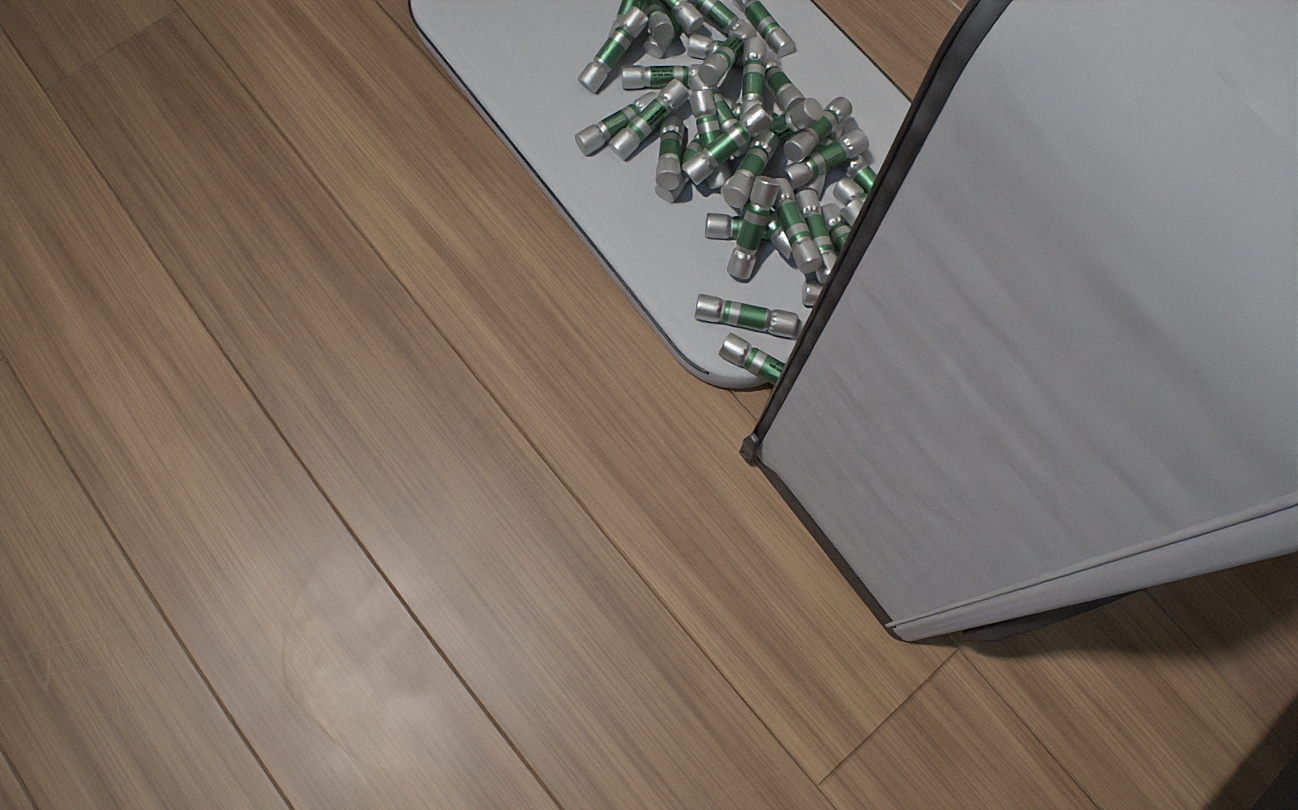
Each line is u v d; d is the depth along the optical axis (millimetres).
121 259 485
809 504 421
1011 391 225
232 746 411
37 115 512
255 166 507
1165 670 443
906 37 558
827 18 534
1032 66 163
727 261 477
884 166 217
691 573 448
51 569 431
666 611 441
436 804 408
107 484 446
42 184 498
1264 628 452
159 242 489
